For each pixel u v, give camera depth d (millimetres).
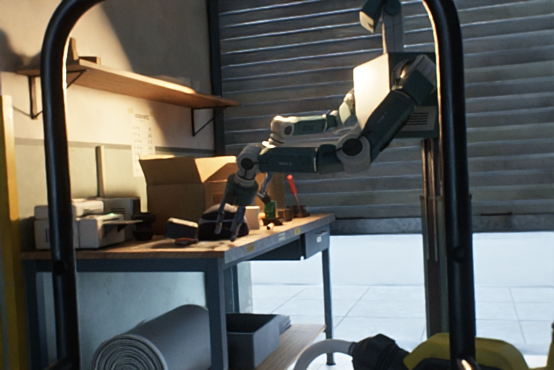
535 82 3140
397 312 4454
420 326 4025
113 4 2706
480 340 1003
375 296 5062
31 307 2100
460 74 700
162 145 3083
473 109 3239
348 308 4666
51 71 761
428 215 2165
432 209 2134
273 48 3564
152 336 2128
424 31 3301
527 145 3165
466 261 706
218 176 2500
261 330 2685
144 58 2946
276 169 1848
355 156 1758
